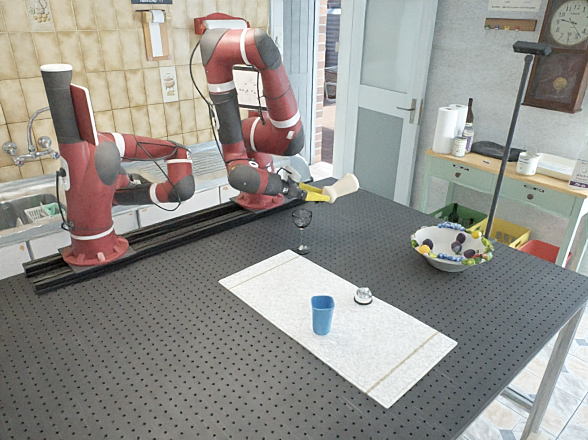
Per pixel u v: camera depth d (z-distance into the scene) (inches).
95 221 56.28
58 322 50.12
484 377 43.93
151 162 102.07
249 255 63.96
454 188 123.88
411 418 39.45
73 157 53.00
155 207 85.86
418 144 129.99
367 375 43.66
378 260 63.39
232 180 58.19
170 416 39.17
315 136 194.60
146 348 46.68
